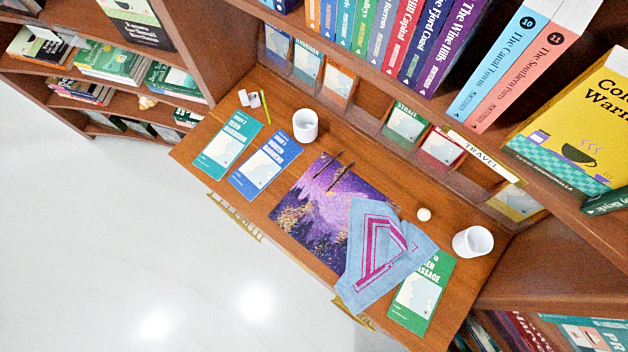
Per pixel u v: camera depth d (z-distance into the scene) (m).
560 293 0.633
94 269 1.803
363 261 0.967
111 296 1.756
